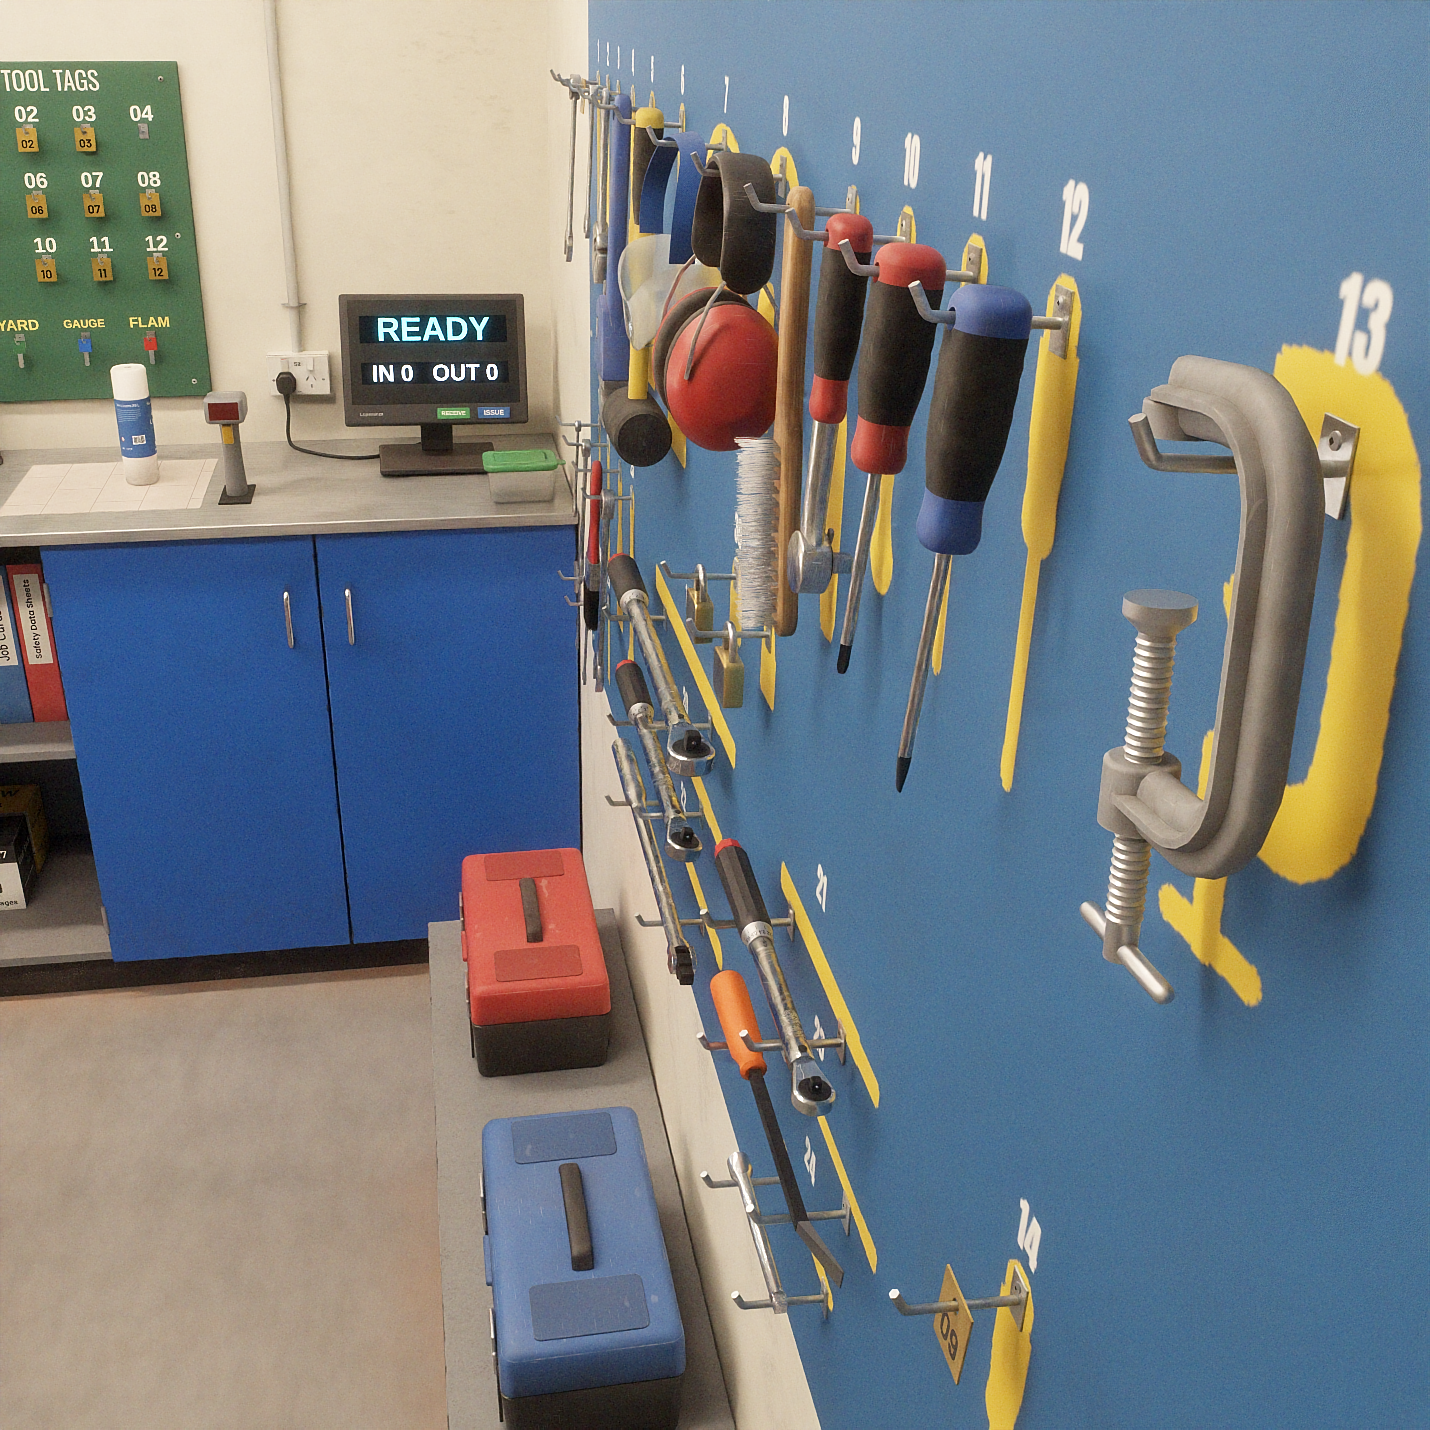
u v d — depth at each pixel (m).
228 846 2.796
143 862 2.778
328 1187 2.475
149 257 2.751
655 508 1.629
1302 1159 0.439
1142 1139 0.544
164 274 2.767
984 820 0.688
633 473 1.783
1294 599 0.373
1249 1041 0.466
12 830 2.975
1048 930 0.621
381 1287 2.287
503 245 2.899
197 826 2.767
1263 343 0.435
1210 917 0.486
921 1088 0.805
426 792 2.825
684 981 1.368
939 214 0.698
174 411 2.918
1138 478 0.519
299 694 2.691
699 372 0.974
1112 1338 0.578
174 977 2.955
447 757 2.801
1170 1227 0.525
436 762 2.801
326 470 2.807
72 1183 2.460
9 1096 2.646
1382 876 0.394
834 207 0.872
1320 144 0.400
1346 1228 0.418
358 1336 2.201
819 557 0.798
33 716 2.792
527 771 2.845
